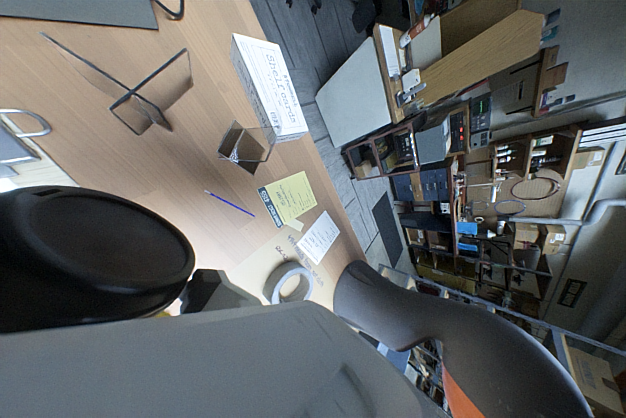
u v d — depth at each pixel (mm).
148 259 59
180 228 226
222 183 261
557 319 2697
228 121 265
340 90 1202
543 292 2099
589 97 1363
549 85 1360
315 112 1447
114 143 184
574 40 1265
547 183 1814
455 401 260
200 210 242
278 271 320
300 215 375
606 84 1285
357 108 1199
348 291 444
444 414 3346
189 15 227
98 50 175
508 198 2133
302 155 375
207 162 246
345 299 440
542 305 2723
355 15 1751
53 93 157
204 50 240
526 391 207
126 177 191
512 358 229
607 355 2481
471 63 957
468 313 296
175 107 219
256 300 75
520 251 2444
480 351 251
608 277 1963
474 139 1665
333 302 460
